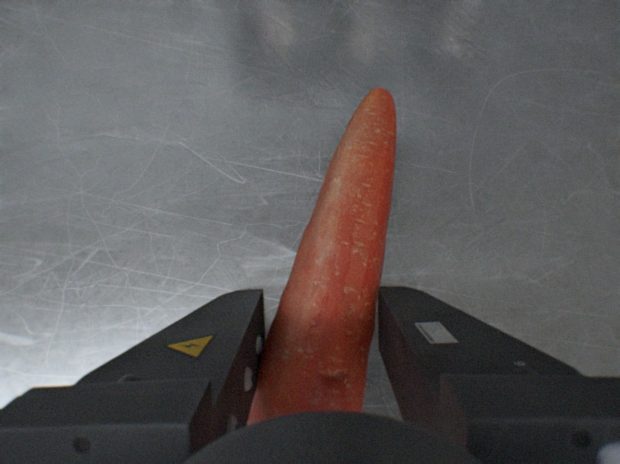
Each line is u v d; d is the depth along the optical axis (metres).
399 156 0.183
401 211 0.176
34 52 0.182
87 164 0.171
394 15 0.203
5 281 0.156
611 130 0.195
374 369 0.158
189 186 0.172
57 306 0.155
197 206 0.170
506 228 0.178
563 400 0.064
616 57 0.206
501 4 0.209
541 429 0.059
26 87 0.178
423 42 0.200
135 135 0.176
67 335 0.153
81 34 0.187
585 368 0.164
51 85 0.179
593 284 0.174
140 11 0.192
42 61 0.181
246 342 0.109
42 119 0.174
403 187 0.179
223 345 0.100
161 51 0.187
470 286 0.170
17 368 0.149
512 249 0.175
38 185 0.167
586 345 0.167
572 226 0.180
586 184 0.186
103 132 0.175
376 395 0.156
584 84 0.200
